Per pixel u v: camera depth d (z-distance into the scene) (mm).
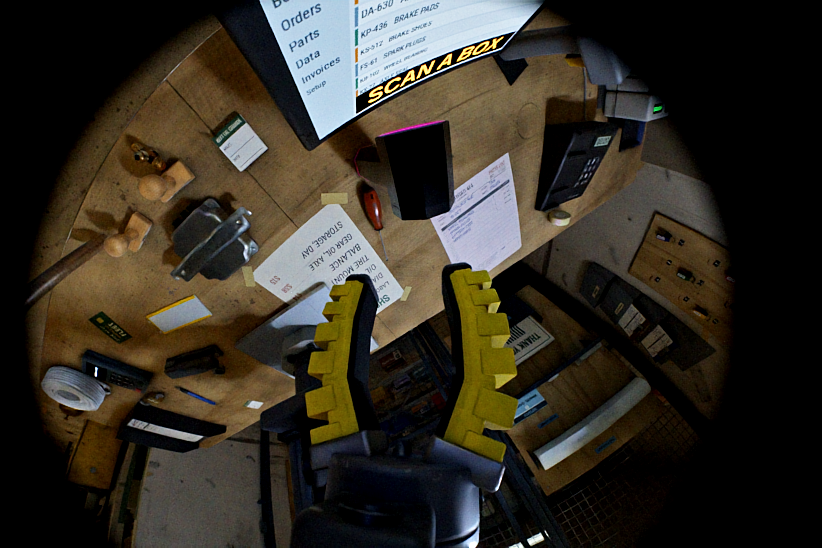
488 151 317
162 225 237
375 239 382
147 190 157
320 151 255
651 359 866
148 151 158
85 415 398
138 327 320
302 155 251
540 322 1391
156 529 815
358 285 96
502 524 2163
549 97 256
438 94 236
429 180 150
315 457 58
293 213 304
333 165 274
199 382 482
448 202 168
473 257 491
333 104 126
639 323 796
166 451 1223
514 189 387
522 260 1755
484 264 520
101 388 352
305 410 343
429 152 134
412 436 1362
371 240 381
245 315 399
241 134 200
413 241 410
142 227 214
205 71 140
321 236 345
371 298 101
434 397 1592
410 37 87
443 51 113
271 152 235
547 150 324
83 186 528
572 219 505
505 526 2050
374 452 58
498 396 56
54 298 201
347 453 57
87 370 291
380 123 250
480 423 54
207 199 238
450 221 401
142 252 246
